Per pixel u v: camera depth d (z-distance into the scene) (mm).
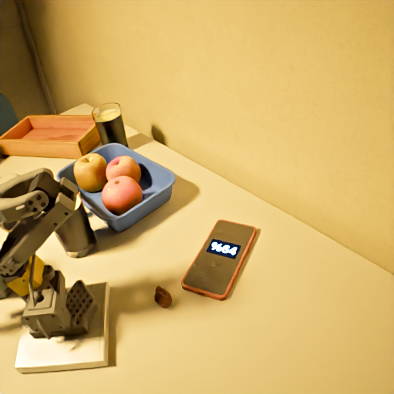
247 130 635
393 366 374
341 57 414
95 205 688
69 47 1095
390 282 472
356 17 368
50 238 627
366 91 412
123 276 542
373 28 359
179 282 523
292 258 534
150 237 605
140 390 394
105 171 712
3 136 904
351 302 457
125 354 435
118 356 433
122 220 593
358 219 530
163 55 713
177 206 662
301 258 532
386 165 442
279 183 640
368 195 492
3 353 441
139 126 974
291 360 405
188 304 490
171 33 654
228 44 557
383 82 386
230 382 392
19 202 337
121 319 479
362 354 395
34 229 367
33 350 426
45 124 986
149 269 548
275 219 606
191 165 765
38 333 433
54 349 427
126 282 532
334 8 383
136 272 546
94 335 442
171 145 885
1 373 415
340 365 389
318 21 411
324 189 558
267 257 542
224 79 610
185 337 448
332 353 403
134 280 533
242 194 669
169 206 664
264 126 595
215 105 669
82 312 452
